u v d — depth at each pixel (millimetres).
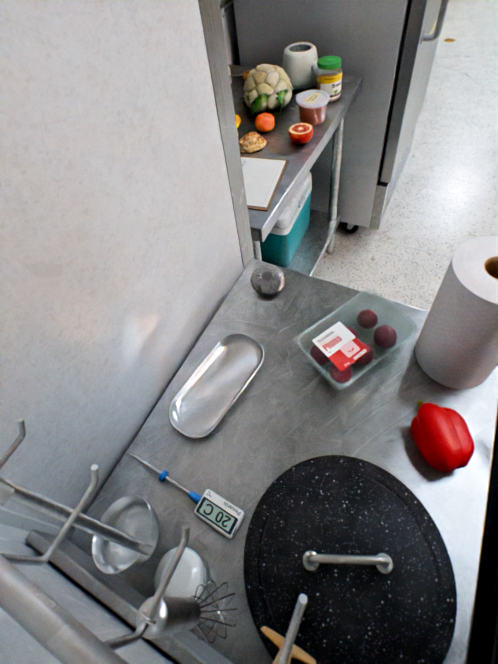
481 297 483
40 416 475
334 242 2142
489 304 481
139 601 466
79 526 348
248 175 1100
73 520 236
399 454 586
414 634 442
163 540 548
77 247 452
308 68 1347
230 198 760
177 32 499
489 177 2352
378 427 616
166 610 210
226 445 624
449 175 2406
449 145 2610
